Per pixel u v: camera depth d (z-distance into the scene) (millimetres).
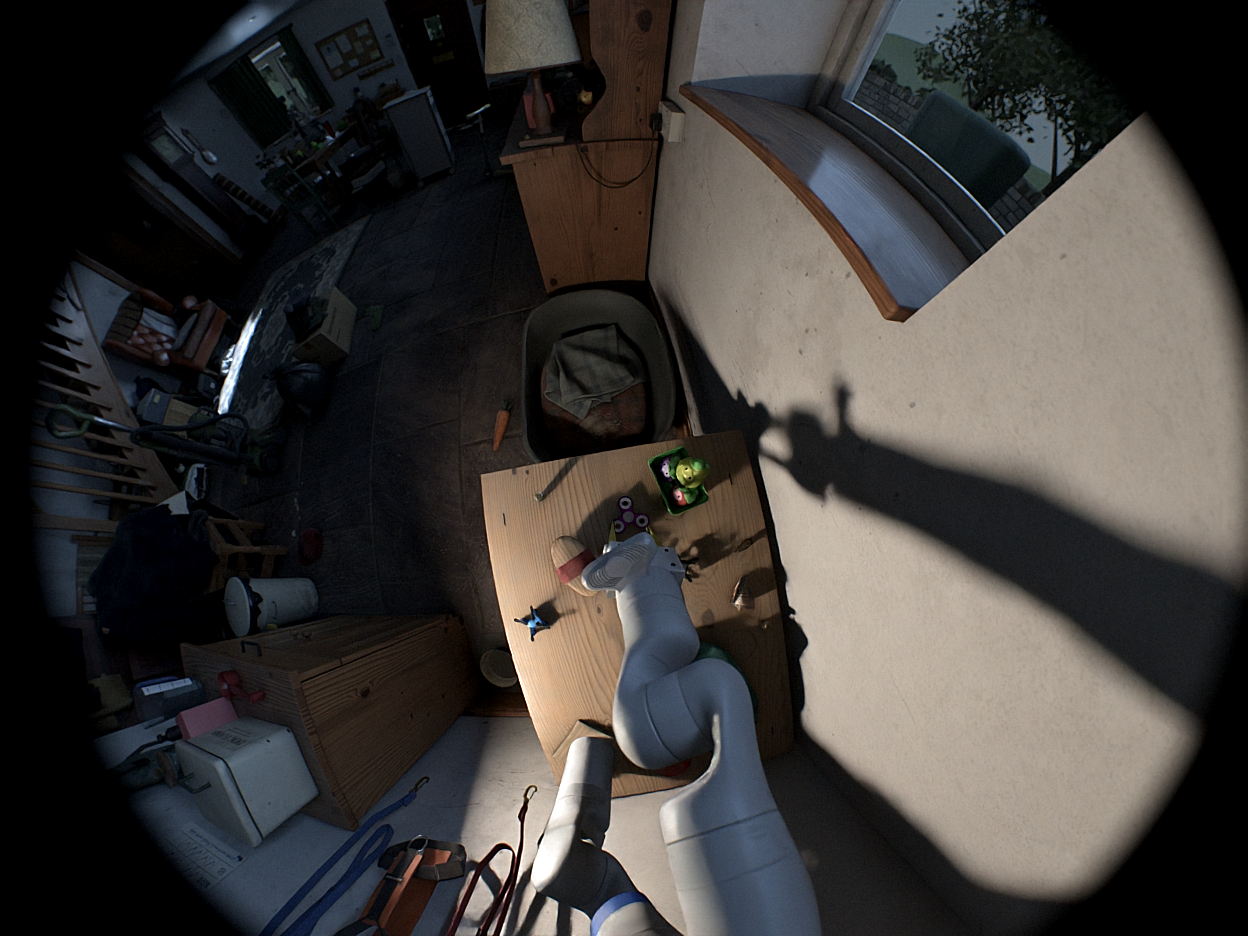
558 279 1125
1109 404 56
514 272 1439
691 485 509
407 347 1304
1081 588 74
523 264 1455
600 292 1134
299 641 486
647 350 1255
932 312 177
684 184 586
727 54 264
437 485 1171
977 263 118
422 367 1284
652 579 309
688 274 766
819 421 398
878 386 273
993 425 147
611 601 542
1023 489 126
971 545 177
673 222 752
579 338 1239
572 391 1165
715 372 762
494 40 217
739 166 357
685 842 83
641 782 453
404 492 1151
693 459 503
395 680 570
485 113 2169
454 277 1421
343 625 756
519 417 1258
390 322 1336
